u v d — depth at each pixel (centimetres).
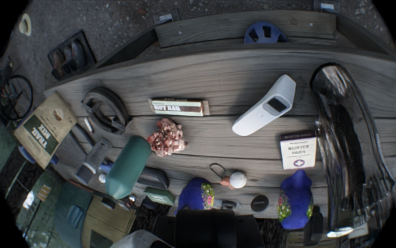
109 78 38.1
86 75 40.6
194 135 43.0
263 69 28.2
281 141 34.8
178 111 37.0
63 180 519.5
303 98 29.2
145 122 44.7
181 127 42.4
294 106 30.8
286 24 65.3
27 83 187.6
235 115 36.5
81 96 45.4
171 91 36.2
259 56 26.9
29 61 160.7
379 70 19.7
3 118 153.7
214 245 12.7
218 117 37.6
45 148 41.9
